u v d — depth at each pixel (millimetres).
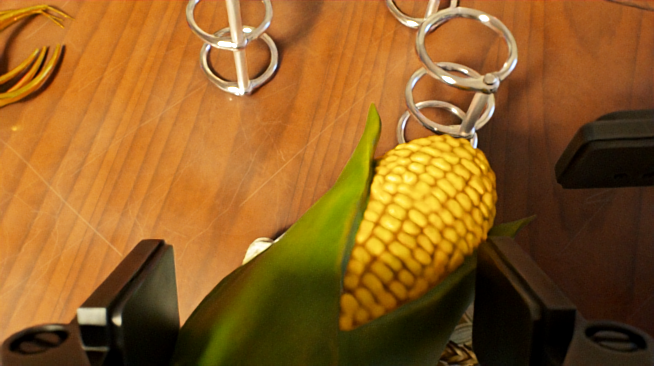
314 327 121
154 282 122
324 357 118
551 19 288
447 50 278
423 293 132
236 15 216
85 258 231
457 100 268
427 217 140
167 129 254
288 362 118
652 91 276
